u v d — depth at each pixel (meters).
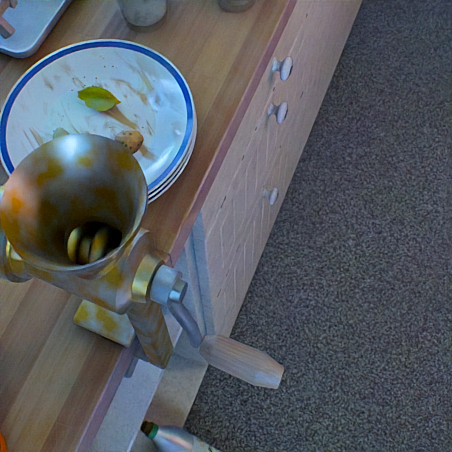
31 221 0.377
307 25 0.971
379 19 1.845
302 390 1.336
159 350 0.560
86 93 0.632
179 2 0.726
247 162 0.856
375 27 1.830
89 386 0.516
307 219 1.532
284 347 1.381
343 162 1.609
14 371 0.524
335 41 1.415
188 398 1.206
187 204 0.597
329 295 1.437
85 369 0.523
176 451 1.105
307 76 1.156
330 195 1.563
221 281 0.966
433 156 1.612
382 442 1.282
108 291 0.402
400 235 1.506
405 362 1.360
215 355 0.496
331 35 1.307
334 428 1.297
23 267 0.424
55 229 0.398
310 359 1.367
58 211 0.400
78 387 0.516
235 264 1.048
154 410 1.197
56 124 0.620
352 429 1.296
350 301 1.429
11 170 0.580
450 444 1.278
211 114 0.647
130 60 0.647
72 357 0.528
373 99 1.704
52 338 0.537
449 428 1.293
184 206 0.596
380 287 1.444
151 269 0.411
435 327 1.396
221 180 0.734
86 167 0.393
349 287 1.445
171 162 0.583
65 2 0.704
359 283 1.449
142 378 0.904
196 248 0.786
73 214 0.409
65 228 0.408
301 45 0.978
